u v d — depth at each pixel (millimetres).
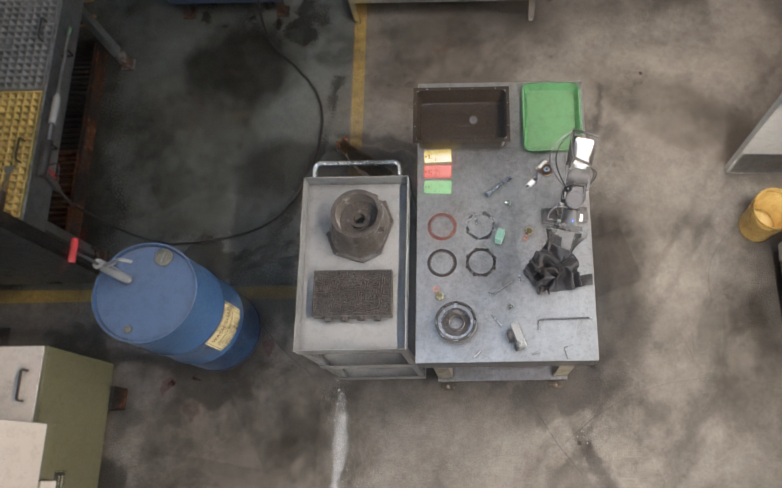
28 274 3033
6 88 2886
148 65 3640
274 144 3506
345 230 2369
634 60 3615
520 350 2283
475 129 2505
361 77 3606
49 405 2626
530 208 2420
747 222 3232
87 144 3459
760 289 3268
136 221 3399
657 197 3402
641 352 3192
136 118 3555
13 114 2859
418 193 2441
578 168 1850
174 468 3074
